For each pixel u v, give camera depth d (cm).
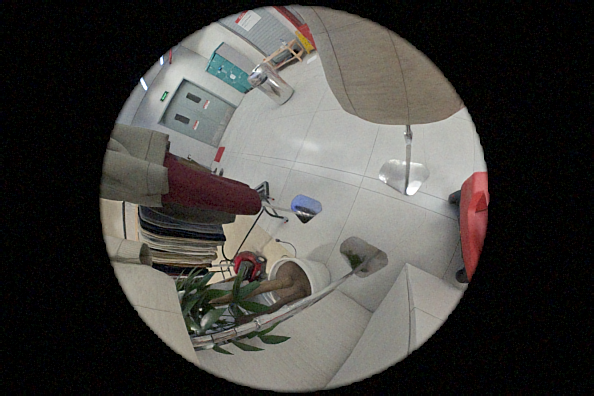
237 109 412.4
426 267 60.5
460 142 54.8
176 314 11.6
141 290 10.3
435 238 61.3
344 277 60.3
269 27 166.8
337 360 34.7
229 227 230.1
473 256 27.7
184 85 285.9
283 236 143.7
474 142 46.2
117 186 25.0
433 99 13.9
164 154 38.1
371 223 92.0
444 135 63.8
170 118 300.9
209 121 388.7
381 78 15.8
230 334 18.3
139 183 28.4
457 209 54.3
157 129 276.8
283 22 147.7
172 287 16.1
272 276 96.8
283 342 40.2
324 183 126.0
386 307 45.6
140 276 12.5
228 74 308.2
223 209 60.5
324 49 16.6
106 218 150.0
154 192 33.2
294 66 234.9
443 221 59.8
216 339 16.0
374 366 13.4
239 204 62.9
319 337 47.0
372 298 76.7
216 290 44.9
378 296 74.6
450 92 10.8
